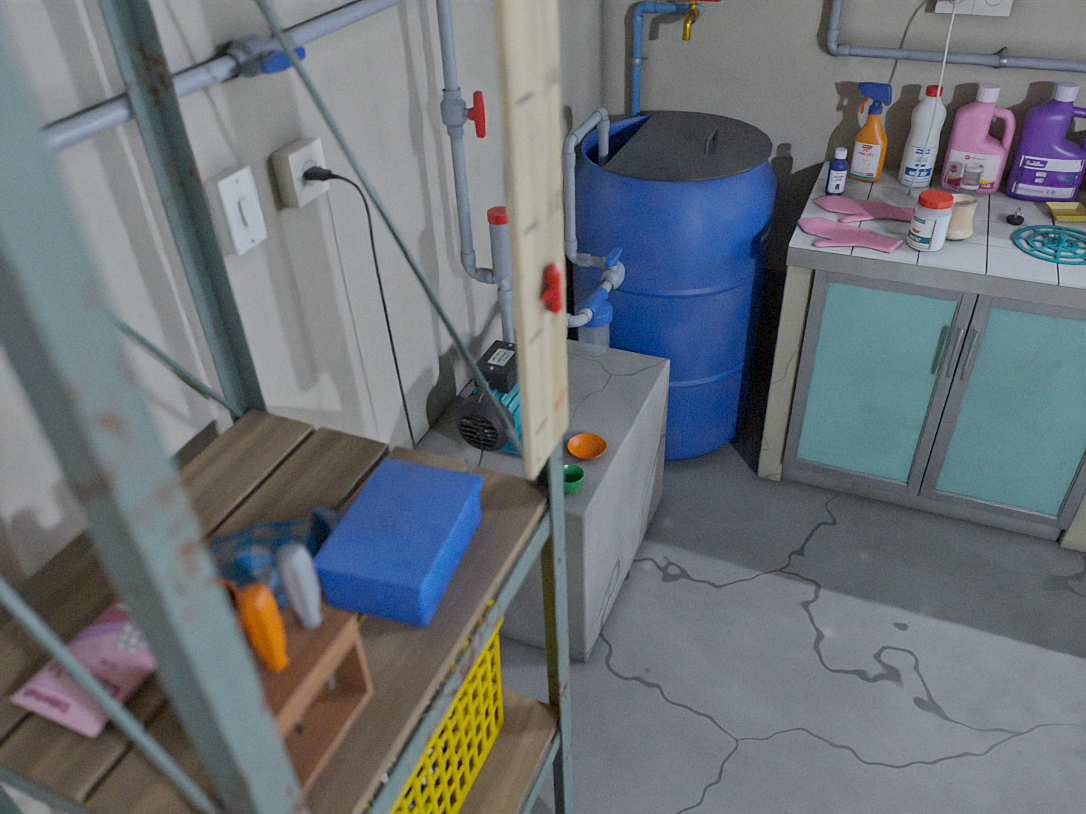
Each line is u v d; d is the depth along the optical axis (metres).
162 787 0.857
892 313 2.174
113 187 1.115
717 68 2.533
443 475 1.107
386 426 1.895
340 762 0.872
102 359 0.432
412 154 1.762
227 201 1.263
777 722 1.979
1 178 0.364
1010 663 2.084
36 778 0.870
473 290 2.155
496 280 1.915
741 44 2.470
